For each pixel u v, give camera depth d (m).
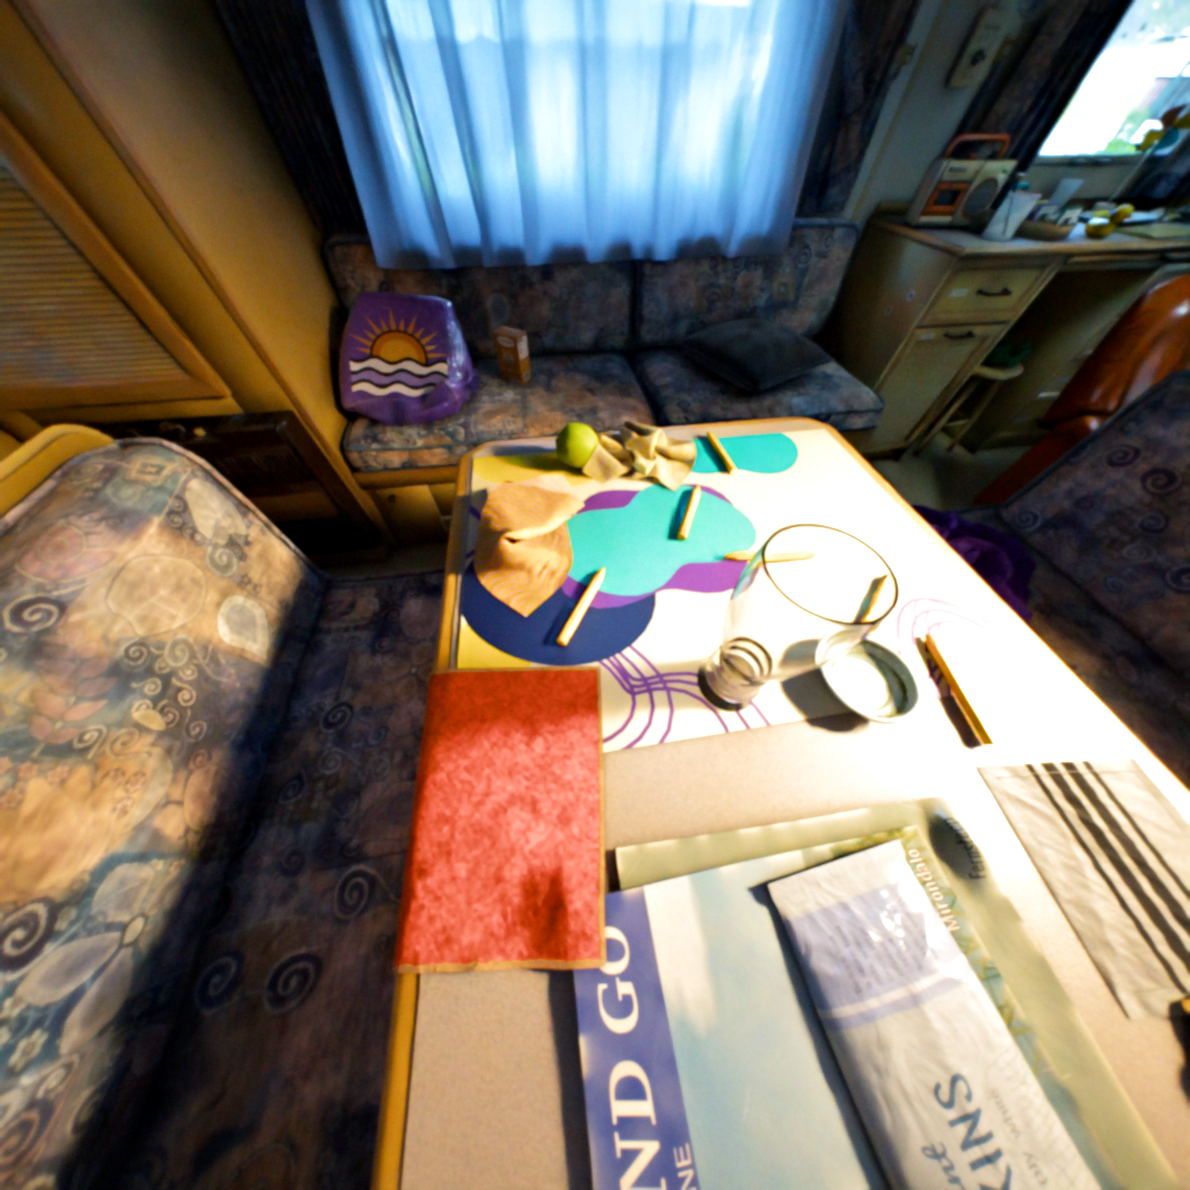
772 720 0.353
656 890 0.272
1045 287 1.473
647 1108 0.215
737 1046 0.229
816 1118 0.213
